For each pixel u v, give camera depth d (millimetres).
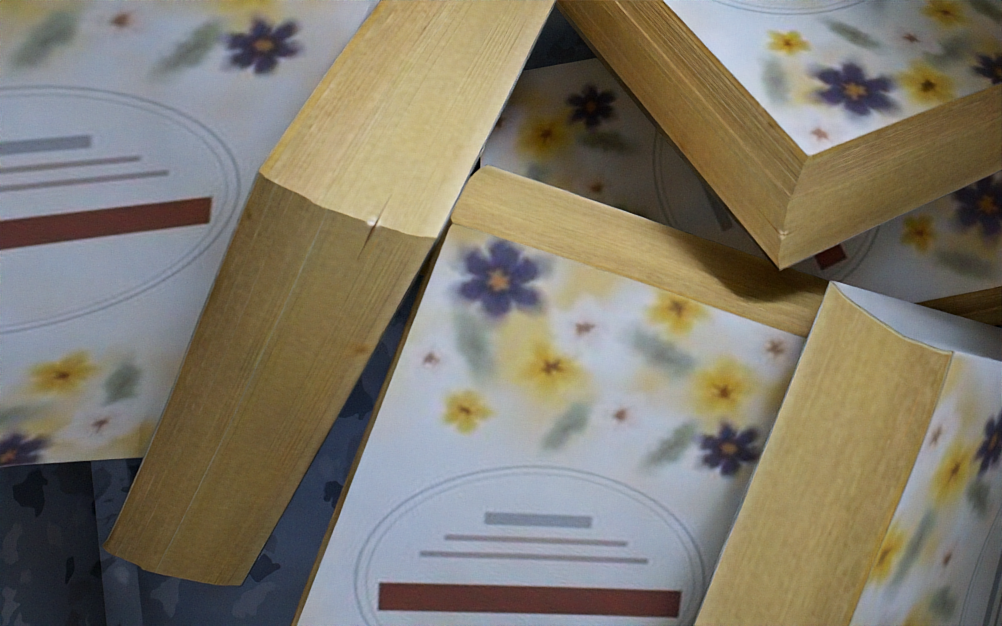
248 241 258
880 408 268
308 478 424
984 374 277
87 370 298
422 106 284
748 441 306
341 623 306
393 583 305
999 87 320
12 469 388
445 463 298
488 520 304
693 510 310
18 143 258
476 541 305
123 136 270
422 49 297
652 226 326
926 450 261
